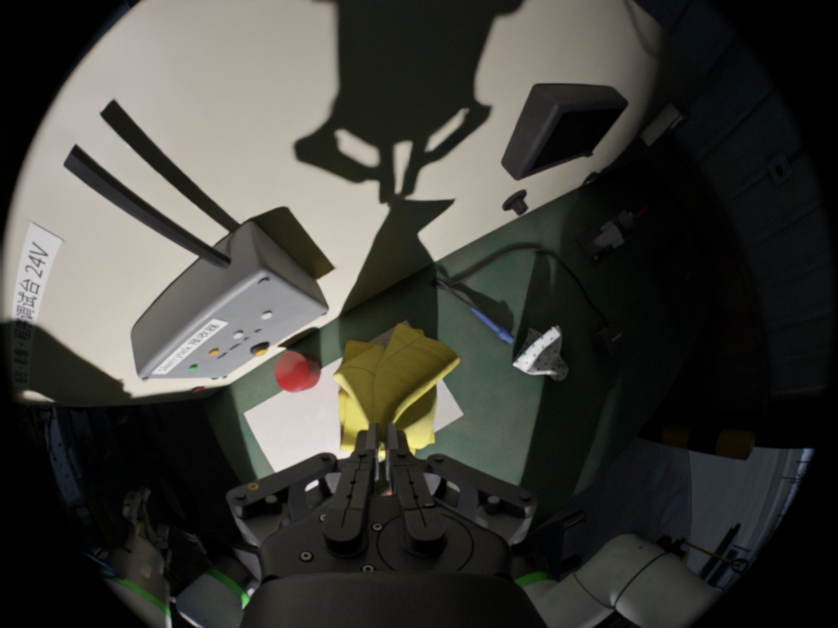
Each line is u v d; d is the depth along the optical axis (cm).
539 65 13.0
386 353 25.0
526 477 40.7
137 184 6.1
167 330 12.3
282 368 38.2
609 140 34.5
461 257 50.6
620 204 57.0
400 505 7.0
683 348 47.5
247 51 5.2
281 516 6.2
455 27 8.4
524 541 33.7
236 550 29.0
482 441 42.5
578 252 52.1
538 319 48.2
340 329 46.6
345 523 5.4
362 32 7.2
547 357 44.7
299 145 12.0
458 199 30.4
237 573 24.3
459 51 10.3
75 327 5.9
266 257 14.3
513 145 22.4
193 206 10.3
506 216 47.7
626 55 11.8
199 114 6.2
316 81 8.8
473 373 45.5
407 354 21.7
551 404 44.3
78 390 7.8
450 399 44.2
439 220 33.4
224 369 22.2
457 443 42.4
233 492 5.9
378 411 15.8
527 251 51.5
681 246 52.2
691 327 49.1
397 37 8.2
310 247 22.5
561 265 51.1
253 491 6.4
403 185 21.9
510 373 45.6
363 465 9.9
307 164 13.8
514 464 41.4
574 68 13.9
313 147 12.8
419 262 45.1
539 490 39.9
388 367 20.6
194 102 5.5
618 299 49.9
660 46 9.0
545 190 45.0
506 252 50.6
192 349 14.5
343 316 47.1
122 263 8.2
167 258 11.4
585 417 43.6
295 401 43.0
